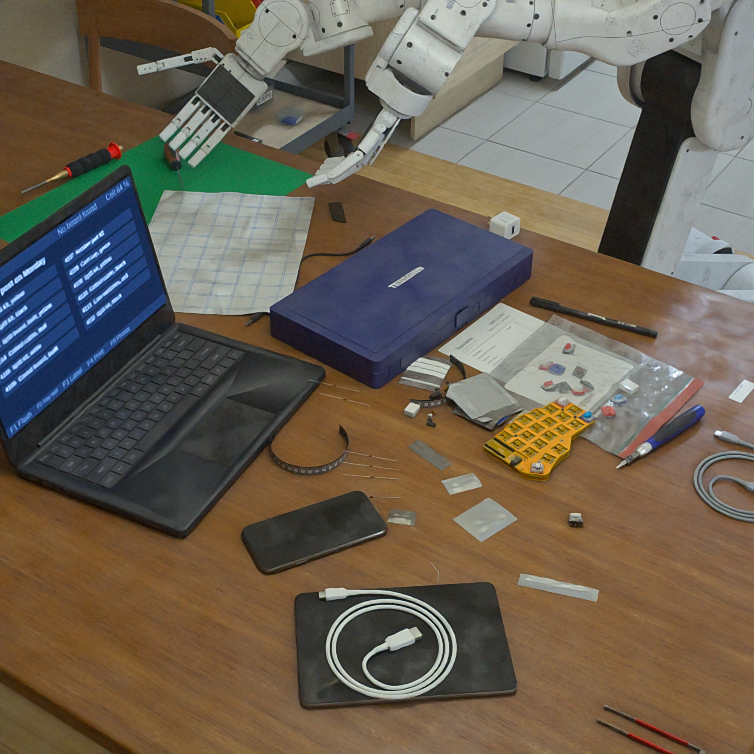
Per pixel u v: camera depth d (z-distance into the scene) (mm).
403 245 1656
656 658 1147
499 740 1072
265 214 1800
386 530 1271
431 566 1239
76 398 1406
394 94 1631
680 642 1163
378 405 1446
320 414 1431
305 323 1506
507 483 1340
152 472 1326
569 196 3406
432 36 1587
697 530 1285
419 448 1380
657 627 1178
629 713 1096
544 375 1497
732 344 1556
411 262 1622
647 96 1977
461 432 1409
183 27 2450
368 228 1775
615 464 1368
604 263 1708
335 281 1582
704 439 1405
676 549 1262
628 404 1455
